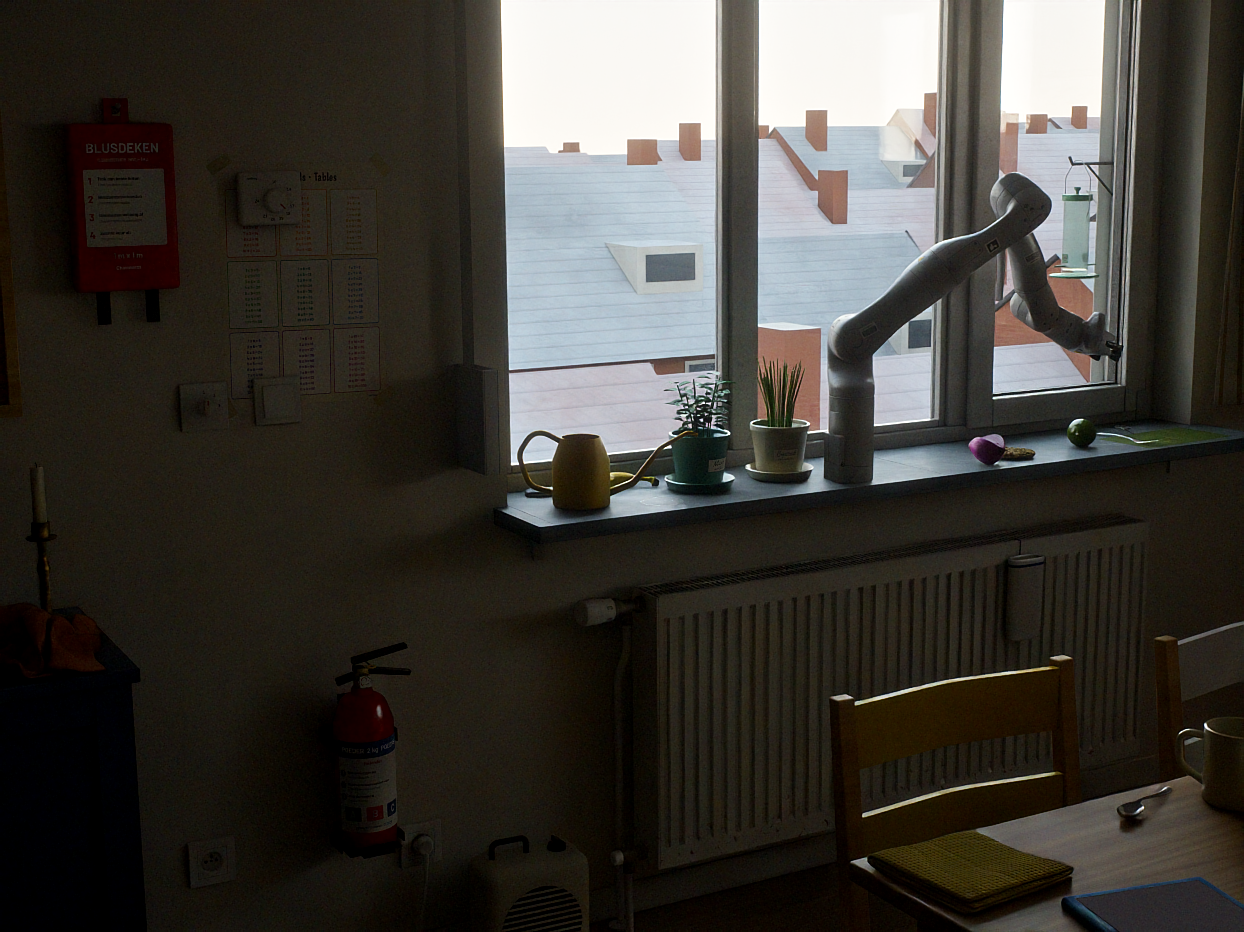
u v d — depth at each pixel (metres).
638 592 3.424
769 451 3.524
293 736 3.179
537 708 3.421
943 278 3.425
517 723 3.404
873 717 2.318
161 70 2.883
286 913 3.227
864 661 3.637
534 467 3.485
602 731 3.503
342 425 3.133
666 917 3.580
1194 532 4.245
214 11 2.911
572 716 3.463
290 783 3.191
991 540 3.812
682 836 3.487
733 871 3.709
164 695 3.049
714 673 3.455
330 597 3.173
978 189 3.885
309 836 3.225
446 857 3.373
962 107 3.853
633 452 3.592
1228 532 4.304
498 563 3.330
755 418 3.726
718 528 3.564
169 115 2.901
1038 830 2.082
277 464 3.085
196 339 2.981
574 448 3.261
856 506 3.728
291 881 3.222
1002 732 2.435
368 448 3.164
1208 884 1.896
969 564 3.737
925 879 1.909
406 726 3.288
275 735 3.162
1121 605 3.979
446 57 3.122
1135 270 4.154
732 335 3.653
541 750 3.440
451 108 3.142
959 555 3.719
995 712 2.425
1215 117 4.066
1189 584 4.265
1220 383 4.089
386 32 3.061
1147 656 4.232
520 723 3.407
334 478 3.141
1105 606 3.964
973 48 3.843
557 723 3.448
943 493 3.840
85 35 2.817
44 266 2.841
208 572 3.054
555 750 3.456
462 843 3.385
